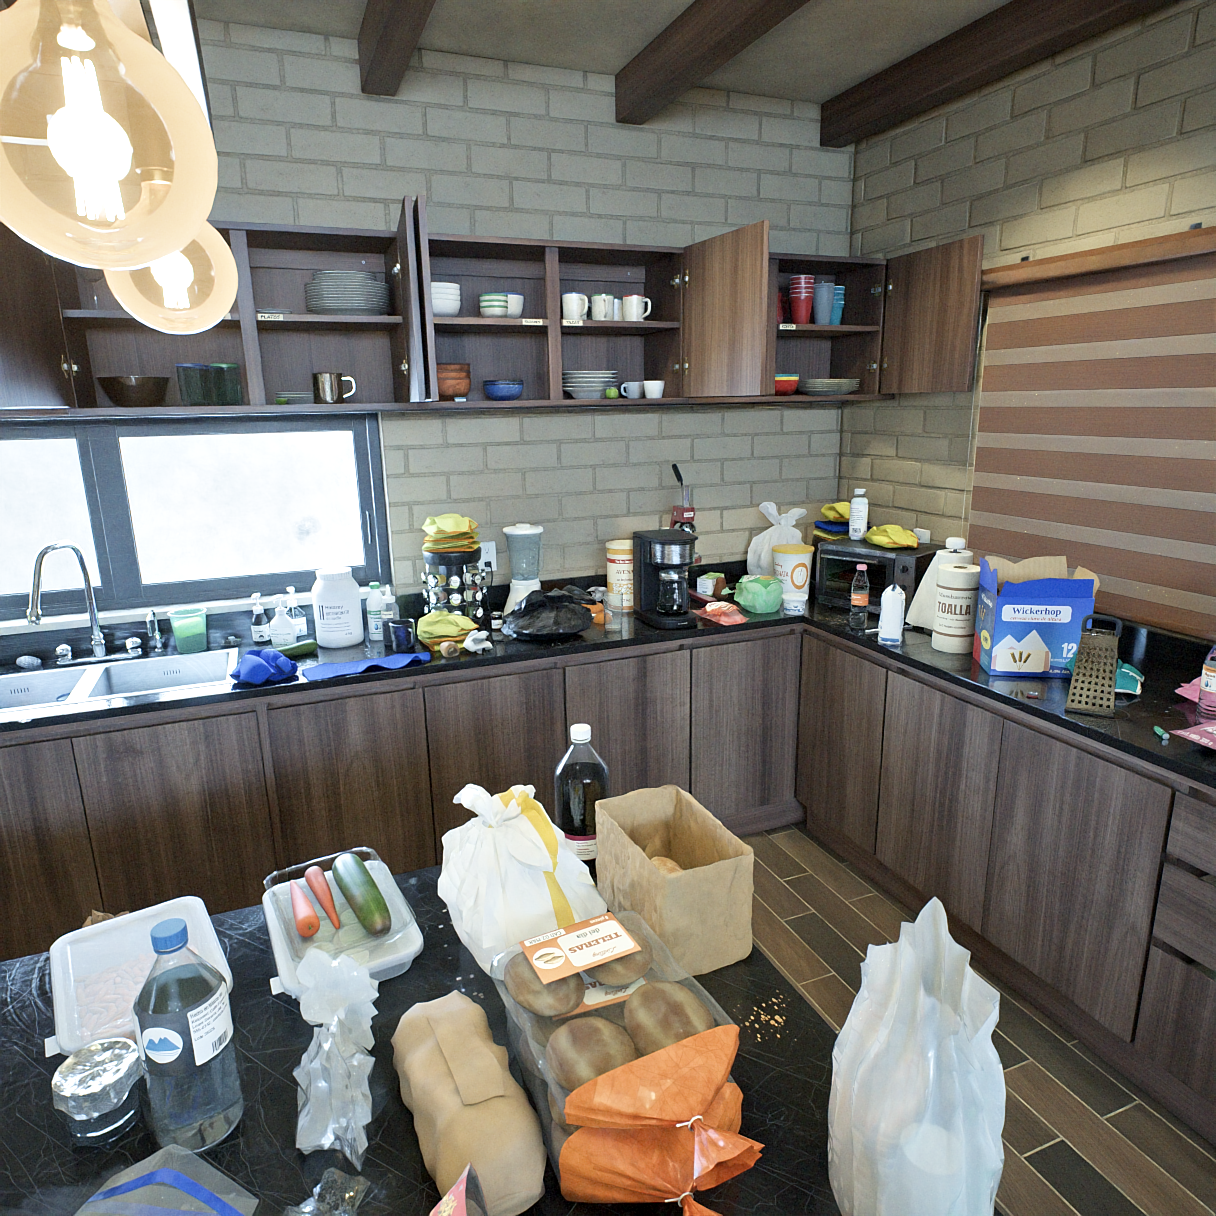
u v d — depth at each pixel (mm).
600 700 2902
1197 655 2388
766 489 3705
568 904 1148
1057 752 2160
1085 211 2580
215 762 2452
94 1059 964
